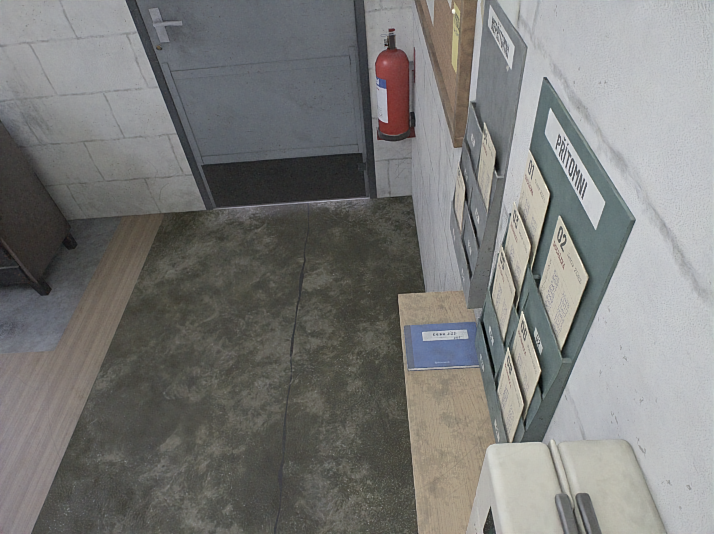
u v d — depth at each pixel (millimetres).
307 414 1899
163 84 2318
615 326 406
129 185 2741
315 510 1650
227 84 2324
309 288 2362
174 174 2690
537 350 577
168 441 1870
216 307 2328
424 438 860
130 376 2094
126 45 2194
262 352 2123
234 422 1902
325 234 2627
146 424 1929
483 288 893
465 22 857
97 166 2650
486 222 781
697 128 287
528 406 595
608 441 390
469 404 897
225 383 2029
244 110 2419
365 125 2477
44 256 2463
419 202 2311
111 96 2366
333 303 2283
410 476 1702
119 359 2162
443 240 1502
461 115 984
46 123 2466
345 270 2426
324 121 2464
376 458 1756
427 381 938
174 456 1826
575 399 505
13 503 1754
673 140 311
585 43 429
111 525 1673
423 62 1751
